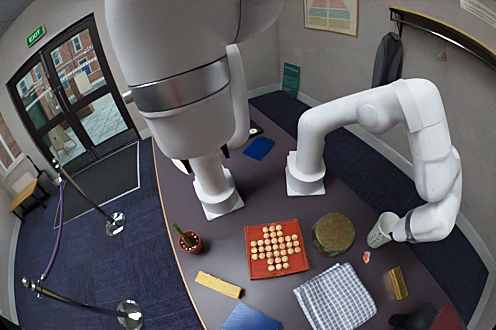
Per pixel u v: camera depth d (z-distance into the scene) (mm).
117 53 77
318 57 2143
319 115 423
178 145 135
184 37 78
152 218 1567
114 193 1828
